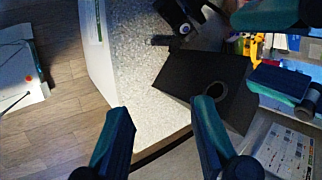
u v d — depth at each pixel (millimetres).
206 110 64
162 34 235
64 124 958
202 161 57
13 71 511
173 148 1773
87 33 533
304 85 59
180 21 204
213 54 185
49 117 870
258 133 1807
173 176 1356
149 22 213
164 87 226
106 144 58
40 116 823
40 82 635
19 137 731
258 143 1617
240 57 153
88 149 1142
